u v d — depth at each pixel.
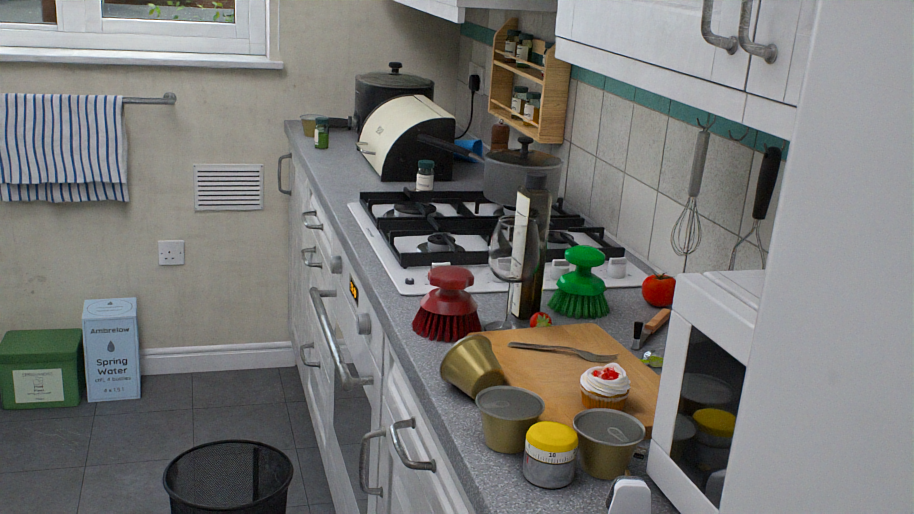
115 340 2.973
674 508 1.049
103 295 3.105
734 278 0.994
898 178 0.333
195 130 3.001
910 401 0.330
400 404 1.539
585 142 2.164
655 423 1.061
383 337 1.630
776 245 0.403
